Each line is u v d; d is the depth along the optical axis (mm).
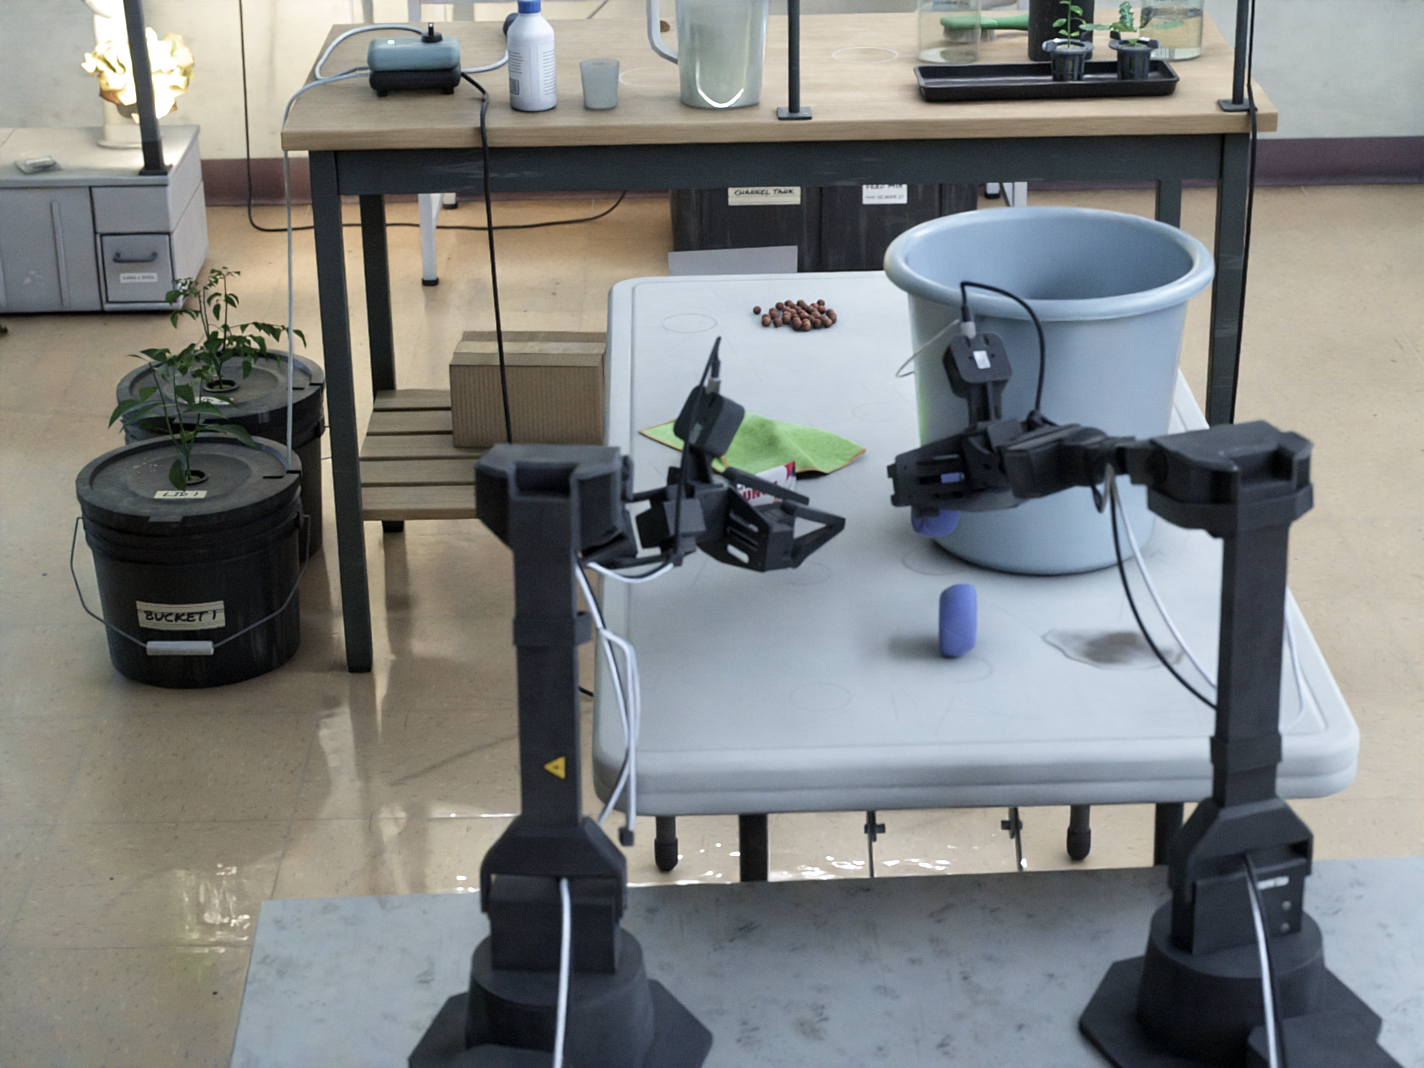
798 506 2328
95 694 4042
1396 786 3729
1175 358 2521
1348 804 3688
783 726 2300
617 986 2016
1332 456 4777
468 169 3805
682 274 4202
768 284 3321
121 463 4124
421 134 3747
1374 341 5290
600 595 2541
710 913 2263
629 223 6039
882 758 2248
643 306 3257
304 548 4443
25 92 6116
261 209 6178
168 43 5551
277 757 3858
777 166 3807
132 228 5468
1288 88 6135
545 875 2011
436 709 3981
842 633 2457
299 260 5847
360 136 3747
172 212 5466
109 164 5504
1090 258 2655
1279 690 1992
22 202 5450
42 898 3528
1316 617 4204
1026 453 2173
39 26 6060
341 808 3725
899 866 3563
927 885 2297
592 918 2016
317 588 4360
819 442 2835
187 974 3362
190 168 5666
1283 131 6172
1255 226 5944
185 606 3991
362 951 2220
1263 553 1947
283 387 4400
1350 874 2301
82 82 6109
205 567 3964
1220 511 1928
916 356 2548
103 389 5174
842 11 6061
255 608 4036
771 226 5672
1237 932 2047
